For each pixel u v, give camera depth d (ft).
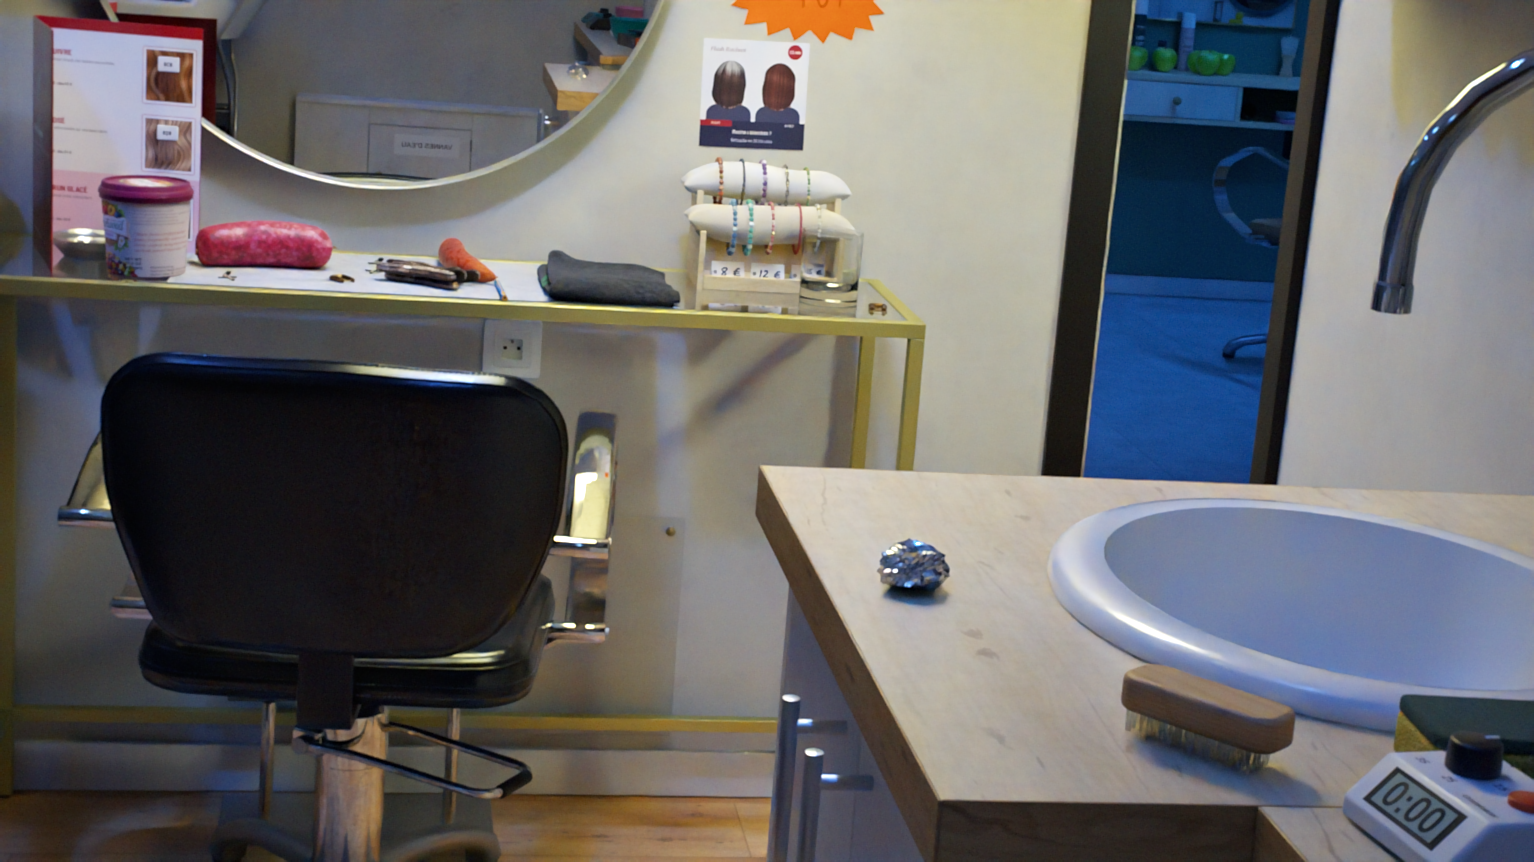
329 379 7.877
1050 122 10.723
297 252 9.657
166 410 7.951
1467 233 6.683
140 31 9.691
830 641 4.660
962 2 10.532
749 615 11.046
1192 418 20.643
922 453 10.995
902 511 5.396
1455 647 5.276
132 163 9.811
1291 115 26.065
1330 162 7.706
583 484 8.692
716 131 10.490
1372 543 5.418
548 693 10.980
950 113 10.641
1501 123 6.506
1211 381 22.386
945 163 10.690
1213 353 23.858
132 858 10.040
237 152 10.191
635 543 10.878
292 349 10.424
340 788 9.126
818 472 5.697
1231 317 26.143
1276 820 3.712
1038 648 4.475
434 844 9.750
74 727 10.666
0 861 9.920
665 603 10.968
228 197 10.229
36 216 9.674
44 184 9.373
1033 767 3.852
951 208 10.744
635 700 11.055
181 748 10.725
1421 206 4.650
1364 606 5.428
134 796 10.687
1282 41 26.549
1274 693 4.240
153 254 9.241
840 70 10.517
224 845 9.961
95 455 8.573
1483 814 3.511
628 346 10.657
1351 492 5.935
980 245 10.805
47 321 10.232
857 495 5.508
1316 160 7.806
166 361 7.915
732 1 10.371
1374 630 5.411
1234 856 3.781
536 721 10.859
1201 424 20.425
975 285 10.846
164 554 8.157
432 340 10.511
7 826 10.269
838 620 4.584
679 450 10.807
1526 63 4.573
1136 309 26.171
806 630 5.411
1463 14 6.776
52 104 9.089
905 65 10.558
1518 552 5.258
